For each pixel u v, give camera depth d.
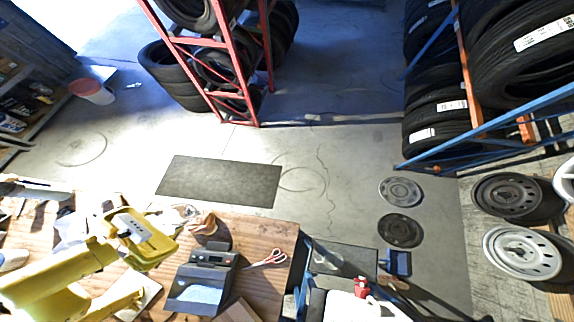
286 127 2.231
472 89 1.343
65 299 0.333
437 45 2.502
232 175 1.968
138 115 2.294
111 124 2.236
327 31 3.014
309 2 3.366
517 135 1.509
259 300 0.800
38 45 2.223
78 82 2.189
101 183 1.929
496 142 1.223
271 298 0.804
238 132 2.198
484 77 1.080
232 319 0.730
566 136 1.054
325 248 1.209
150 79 2.549
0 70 1.821
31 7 3.255
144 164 2.020
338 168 2.013
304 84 2.525
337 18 3.165
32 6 3.268
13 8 2.129
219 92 1.681
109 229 0.407
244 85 1.508
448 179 1.966
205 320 0.771
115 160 2.039
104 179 1.947
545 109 1.370
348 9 3.280
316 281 1.578
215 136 2.173
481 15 1.237
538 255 1.039
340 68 2.658
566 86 0.777
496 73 1.015
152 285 0.813
